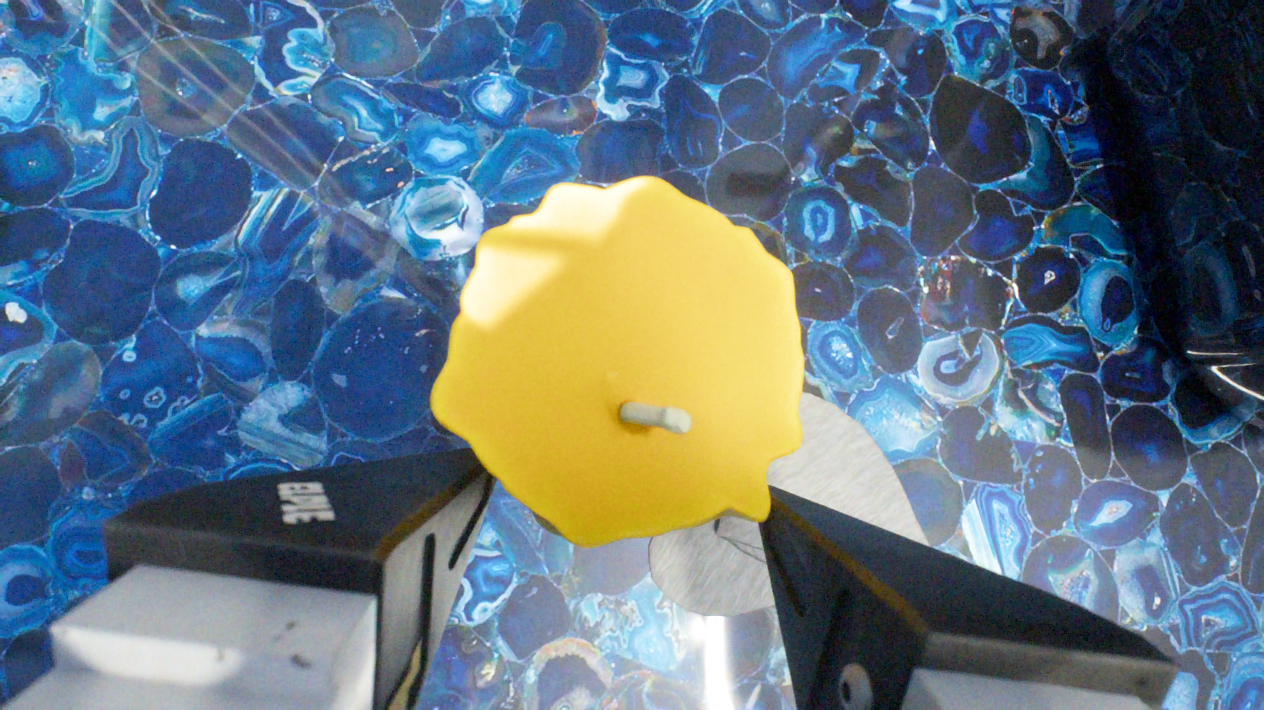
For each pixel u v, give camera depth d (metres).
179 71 0.241
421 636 0.071
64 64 0.237
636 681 0.219
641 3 0.261
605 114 0.252
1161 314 0.258
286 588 0.051
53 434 0.216
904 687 0.054
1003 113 0.267
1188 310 0.238
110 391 0.220
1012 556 0.236
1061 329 0.253
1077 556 0.238
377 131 0.243
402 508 0.063
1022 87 0.269
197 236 0.231
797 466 0.223
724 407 0.085
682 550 0.225
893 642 0.056
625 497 0.082
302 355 0.227
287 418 0.223
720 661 0.222
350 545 0.052
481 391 0.082
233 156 0.237
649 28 0.260
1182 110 0.228
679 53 0.259
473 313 0.084
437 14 0.253
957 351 0.248
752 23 0.264
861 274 0.250
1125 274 0.259
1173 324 0.257
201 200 0.233
